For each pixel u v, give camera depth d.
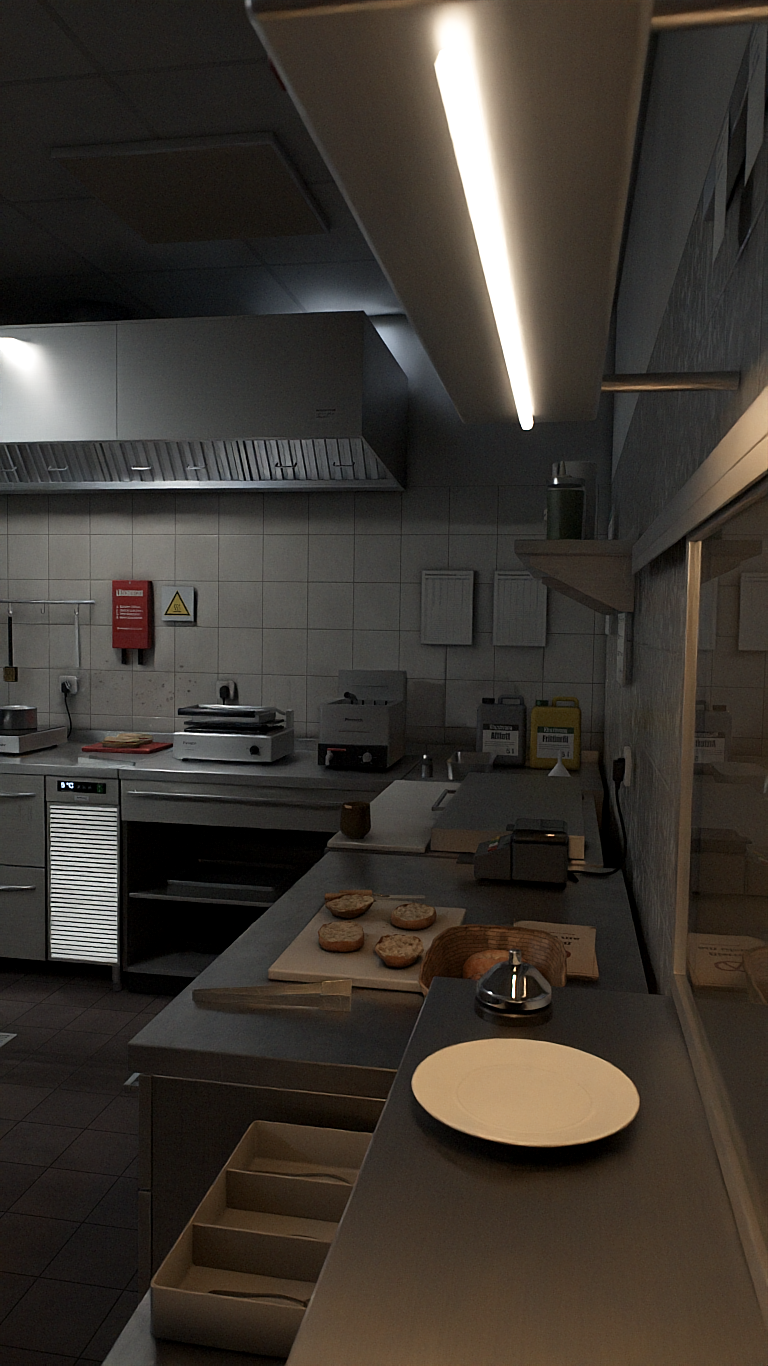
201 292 3.833
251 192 2.858
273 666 4.262
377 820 2.706
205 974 1.559
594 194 0.479
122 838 3.733
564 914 1.912
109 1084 3.048
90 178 2.784
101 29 2.124
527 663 4.061
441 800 2.867
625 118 0.407
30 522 4.432
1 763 3.747
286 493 4.206
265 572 4.244
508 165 0.450
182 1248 0.949
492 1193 0.732
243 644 4.281
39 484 4.260
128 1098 2.961
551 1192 0.734
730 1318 0.604
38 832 3.749
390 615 4.155
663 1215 0.708
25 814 3.755
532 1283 0.633
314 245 3.332
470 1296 0.620
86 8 2.052
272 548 4.232
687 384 0.939
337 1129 1.150
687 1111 0.860
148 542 4.334
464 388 0.882
